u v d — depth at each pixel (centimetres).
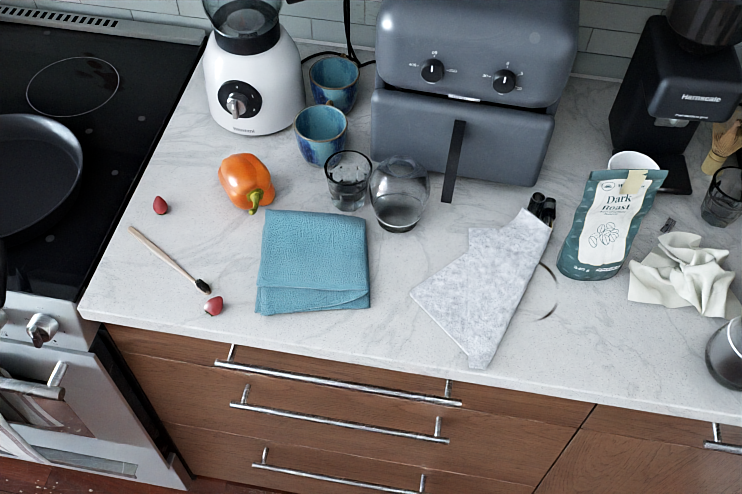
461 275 99.7
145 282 98.3
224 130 116.7
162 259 100.5
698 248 98.7
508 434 112.2
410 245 103.3
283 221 100.1
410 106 98.0
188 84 123.4
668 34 98.6
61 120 116.8
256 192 103.0
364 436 123.8
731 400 89.5
